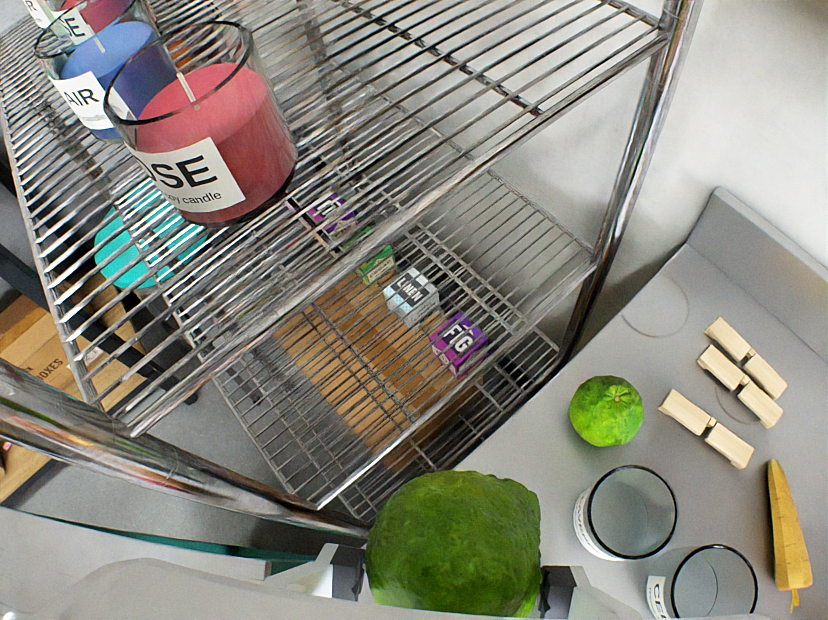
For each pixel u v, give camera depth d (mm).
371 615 116
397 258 1570
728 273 499
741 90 372
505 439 449
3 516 495
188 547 903
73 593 96
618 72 268
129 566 118
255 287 1641
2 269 762
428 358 903
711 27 356
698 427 421
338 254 225
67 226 1276
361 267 816
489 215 917
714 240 488
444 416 990
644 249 623
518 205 812
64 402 153
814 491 386
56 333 1100
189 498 244
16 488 1103
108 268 962
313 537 1244
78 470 1376
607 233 479
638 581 375
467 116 757
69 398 159
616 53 276
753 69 350
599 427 395
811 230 395
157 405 194
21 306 1155
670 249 581
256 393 1458
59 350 1137
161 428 1427
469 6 578
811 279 407
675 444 428
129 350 1131
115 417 193
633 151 380
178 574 120
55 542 478
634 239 628
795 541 346
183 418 1437
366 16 325
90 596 98
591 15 448
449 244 1169
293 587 136
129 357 1142
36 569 462
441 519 149
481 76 277
